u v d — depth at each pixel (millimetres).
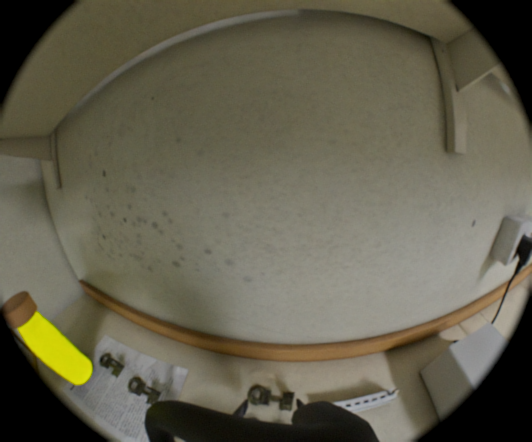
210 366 191
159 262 181
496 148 69
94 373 105
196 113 122
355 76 94
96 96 124
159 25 66
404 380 108
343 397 121
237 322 196
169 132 130
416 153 104
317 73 99
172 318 225
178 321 224
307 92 106
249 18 87
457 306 145
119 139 138
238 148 127
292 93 108
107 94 122
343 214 131
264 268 158
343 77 97
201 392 142
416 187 112
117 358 156
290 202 135
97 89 121
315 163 122
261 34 92
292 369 185
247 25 90
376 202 123
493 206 90
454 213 109
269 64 102
